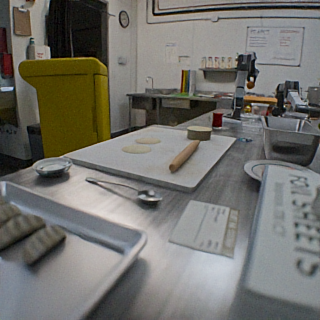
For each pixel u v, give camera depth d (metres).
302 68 3.429
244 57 1.565
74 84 1.863
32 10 2.478
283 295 0.138
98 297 0.190
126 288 0.230
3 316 0.184
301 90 3.456
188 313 0.203
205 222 0.349
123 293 0.224
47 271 0.244
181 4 3.992
